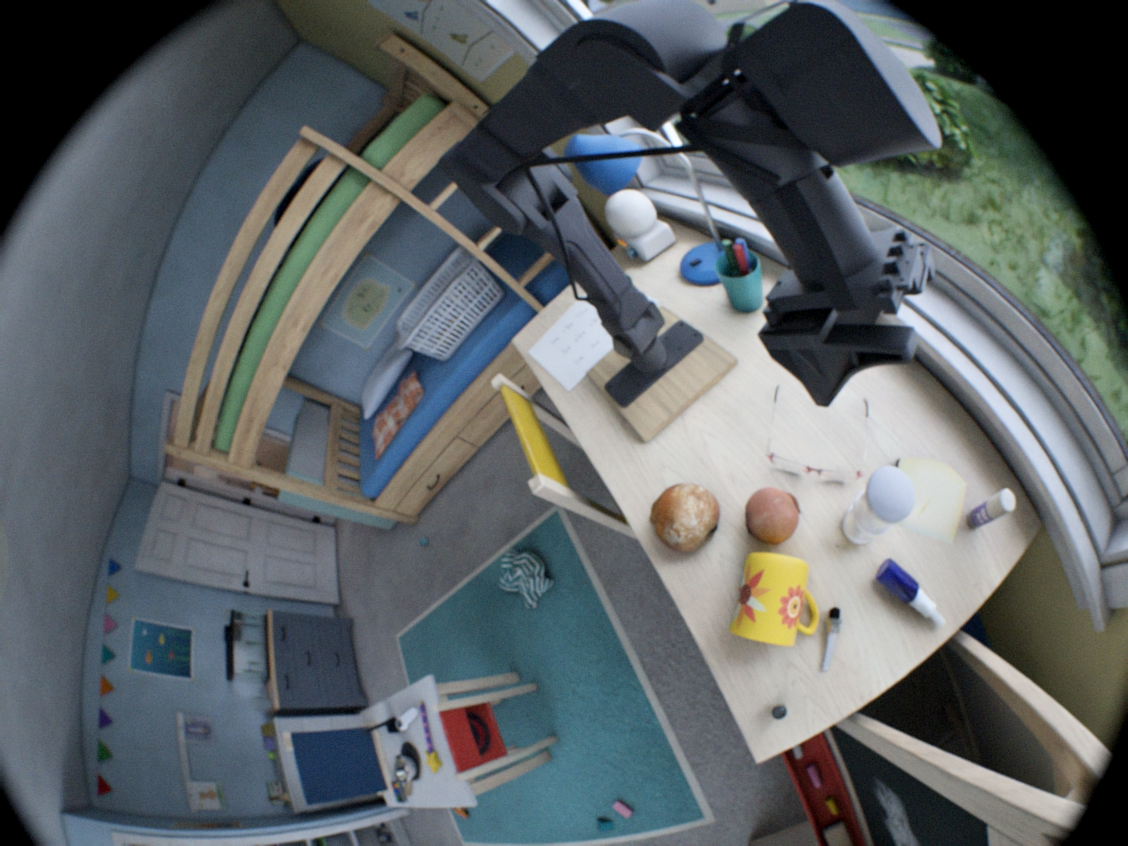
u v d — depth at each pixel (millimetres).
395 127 583
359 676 2403
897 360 95
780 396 431
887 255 83
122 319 687
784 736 321
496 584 1680
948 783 79
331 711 2137
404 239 1612
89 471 814
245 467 1347
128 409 1213
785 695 339
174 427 2725
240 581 2138
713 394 501
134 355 1020
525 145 159
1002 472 183
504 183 237
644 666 1154
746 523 394
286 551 2688
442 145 688
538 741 1315
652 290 622
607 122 101
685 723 1002
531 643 1471
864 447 340
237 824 915
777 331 159
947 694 466
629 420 569
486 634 1643
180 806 758
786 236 110
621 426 596
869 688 270
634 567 1280
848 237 87
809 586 359
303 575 2716
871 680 272
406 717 1079
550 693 1348
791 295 136
